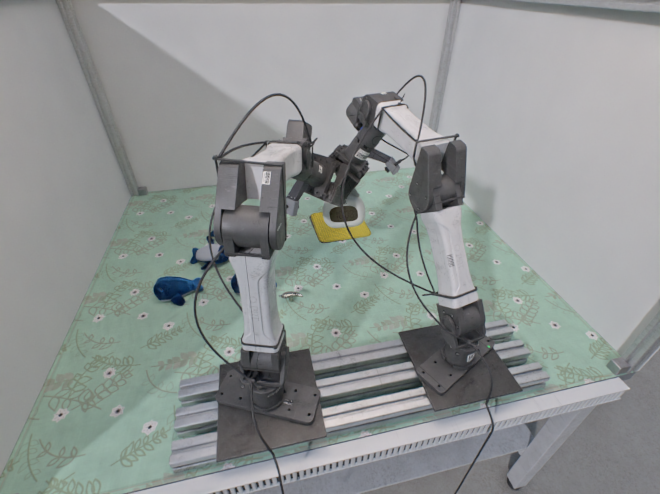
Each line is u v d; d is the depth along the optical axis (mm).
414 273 1072
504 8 1071
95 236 1084
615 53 768
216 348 847
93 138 1156
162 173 1425
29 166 815
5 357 672
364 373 753
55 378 779
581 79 854
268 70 1290
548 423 1032
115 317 920
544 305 973
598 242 865
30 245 783
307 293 999
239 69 1267
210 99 1303
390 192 1477
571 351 853
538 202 1037
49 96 933
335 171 896
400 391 765
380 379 743
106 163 1231
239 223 486
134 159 1369
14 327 704
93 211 1092
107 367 803
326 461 655
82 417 712
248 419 666
